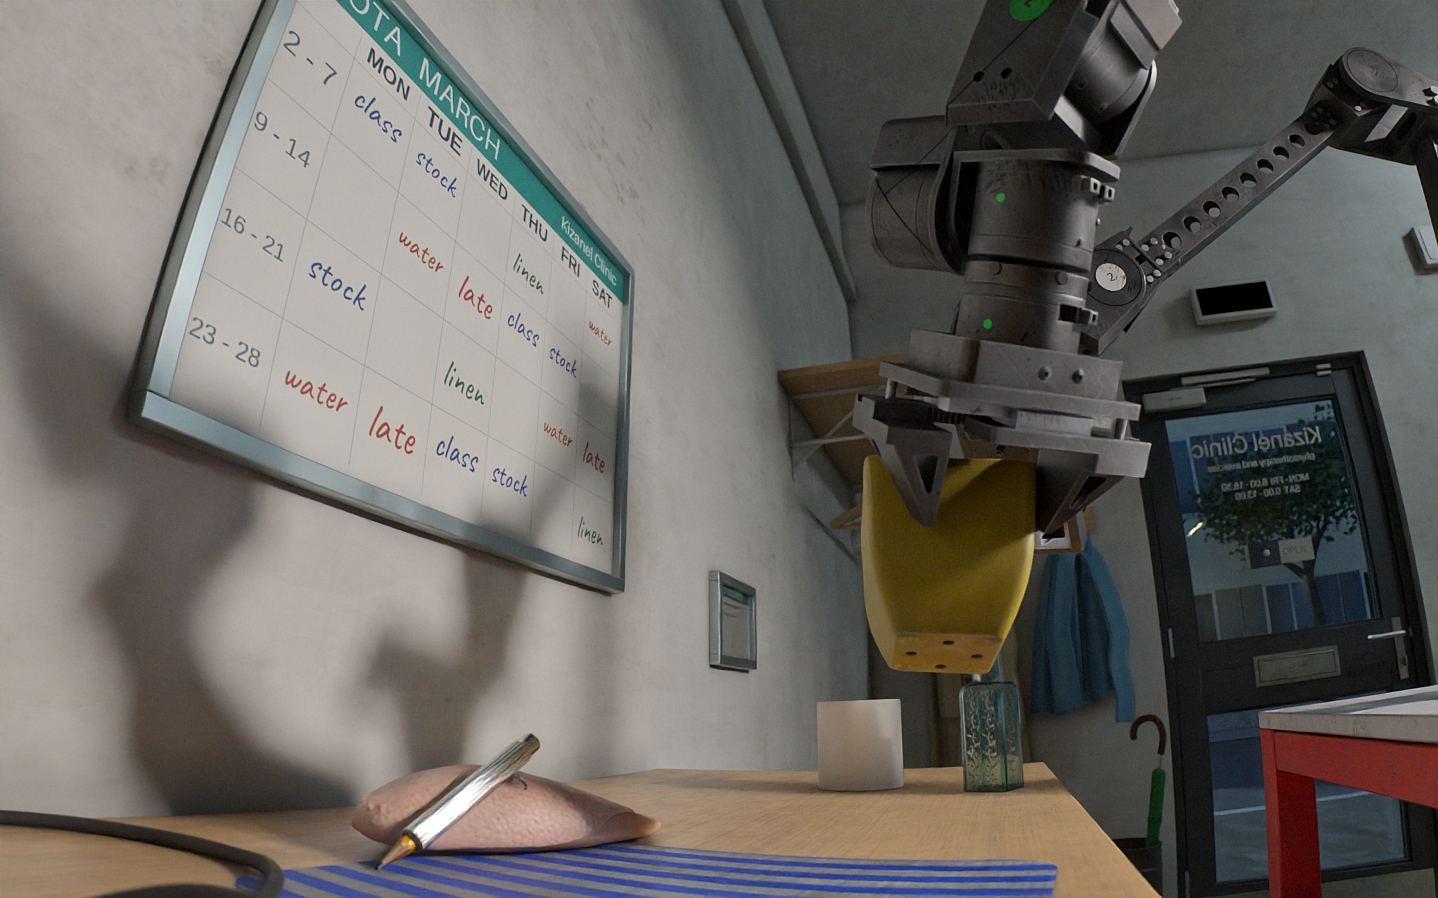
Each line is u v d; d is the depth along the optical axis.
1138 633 2.519
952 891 0.263
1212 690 2.411
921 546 0.361
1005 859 0.311
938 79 2.710
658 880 0.302
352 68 0.569
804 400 2.014
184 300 0.405
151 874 0.231
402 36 0.633
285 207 0.498
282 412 0.483
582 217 0.928
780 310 2.012
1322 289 2.624
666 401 1.173
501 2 0.818
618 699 0.908
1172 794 2.304
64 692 0.321
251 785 0.421
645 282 1.148
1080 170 0.310
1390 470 2.377
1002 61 0.318
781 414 1.881
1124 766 2.393
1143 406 2.808
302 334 0.507
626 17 1.193
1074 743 2.478
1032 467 0.373
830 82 2.748
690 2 1.567
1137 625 2.529
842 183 3.320
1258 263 2.750
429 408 0.634
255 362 0.465
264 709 0.443
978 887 0.265
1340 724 0.450
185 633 0.398
